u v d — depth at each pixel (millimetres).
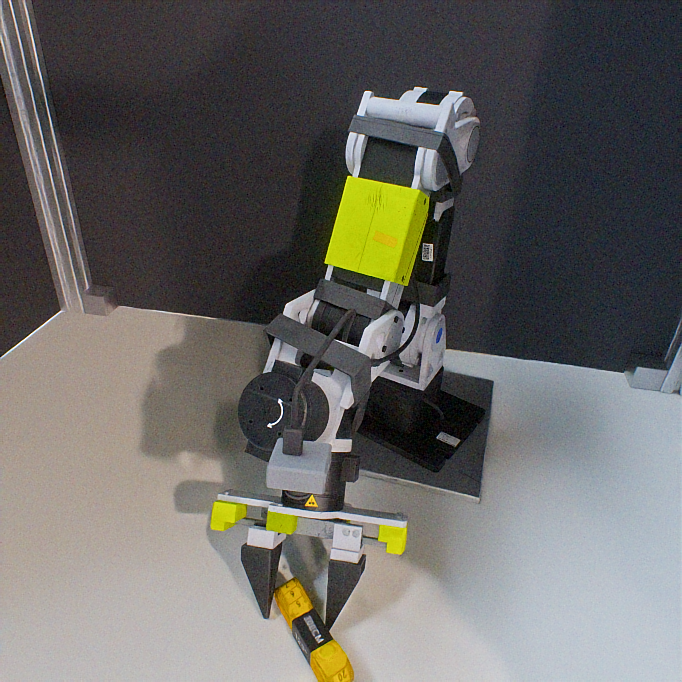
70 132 777
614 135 653
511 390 761
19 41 686
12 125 744
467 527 562
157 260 858
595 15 597
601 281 746
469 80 652
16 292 793
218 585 497
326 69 674
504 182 703
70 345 813
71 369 763
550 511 584
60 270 858
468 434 660
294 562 520
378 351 452
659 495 609
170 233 830
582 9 597
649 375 762
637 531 566
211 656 444
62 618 466
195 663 439
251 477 608
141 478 601
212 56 691
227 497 482
